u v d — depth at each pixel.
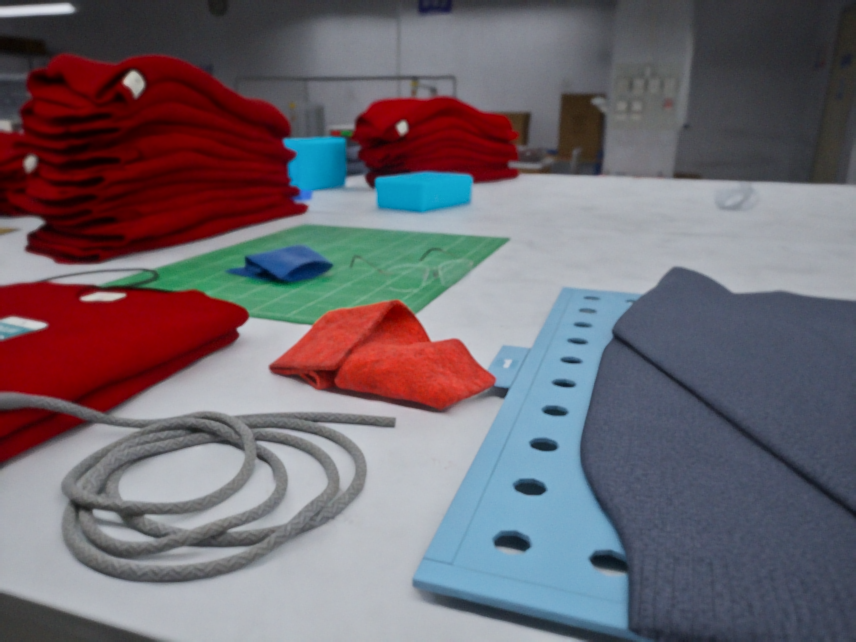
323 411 0.514
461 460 0.442
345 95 9.395
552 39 8.300
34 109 1.036
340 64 9.280
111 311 0.628
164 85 1.092
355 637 0.292
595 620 0.287
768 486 0.375
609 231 1.316
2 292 0.692
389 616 0.305
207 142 1.210
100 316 0.613
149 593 0.318
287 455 0.447
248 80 9.807
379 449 0.456
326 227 1.324
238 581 0.327
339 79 9.351
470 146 2.102
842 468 0.376
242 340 0.672
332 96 9.462
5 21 10.885
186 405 0.523
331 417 0.492
